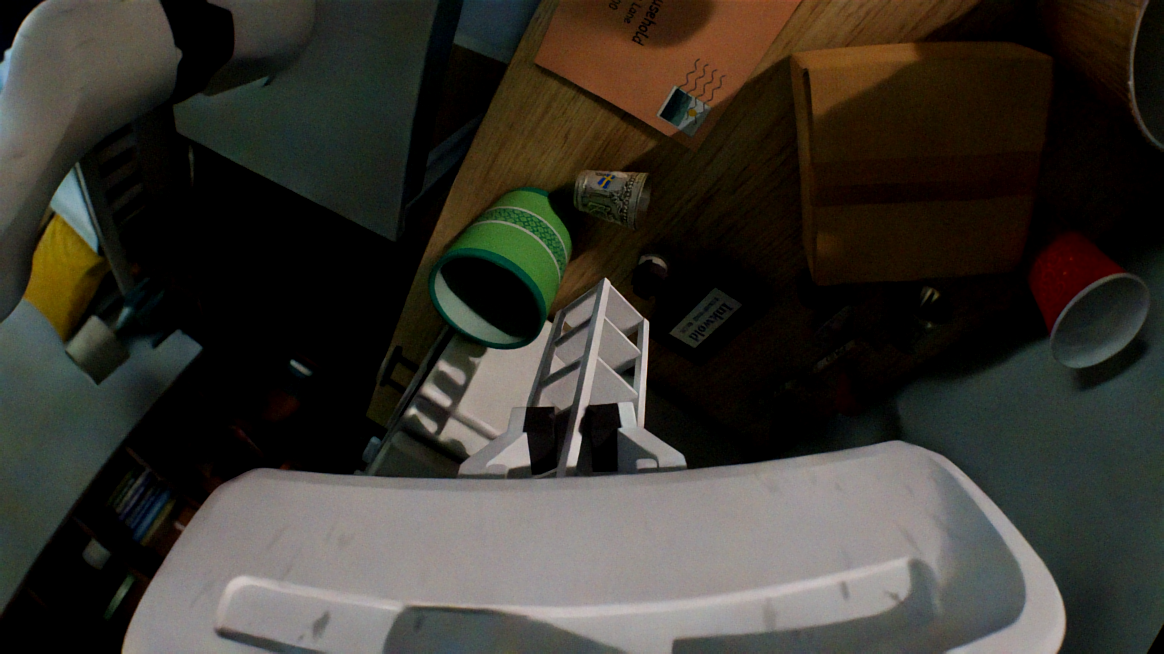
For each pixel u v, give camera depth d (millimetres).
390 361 552
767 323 393
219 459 1349
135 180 1204
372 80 368
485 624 71
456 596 75
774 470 100
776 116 276
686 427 477
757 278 366
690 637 66
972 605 53
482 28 795
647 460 120
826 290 331
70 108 173
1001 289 288
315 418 1651
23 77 149
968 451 287
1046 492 206
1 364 1018
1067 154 203
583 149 338
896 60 187
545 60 297
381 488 103
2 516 798
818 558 74
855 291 342
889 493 85
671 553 82
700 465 457
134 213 1222
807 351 399
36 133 160
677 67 274
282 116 420
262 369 1592
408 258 1654
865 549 73
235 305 1508
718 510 91
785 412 413
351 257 1751
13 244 167
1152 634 88
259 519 91
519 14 760
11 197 155
